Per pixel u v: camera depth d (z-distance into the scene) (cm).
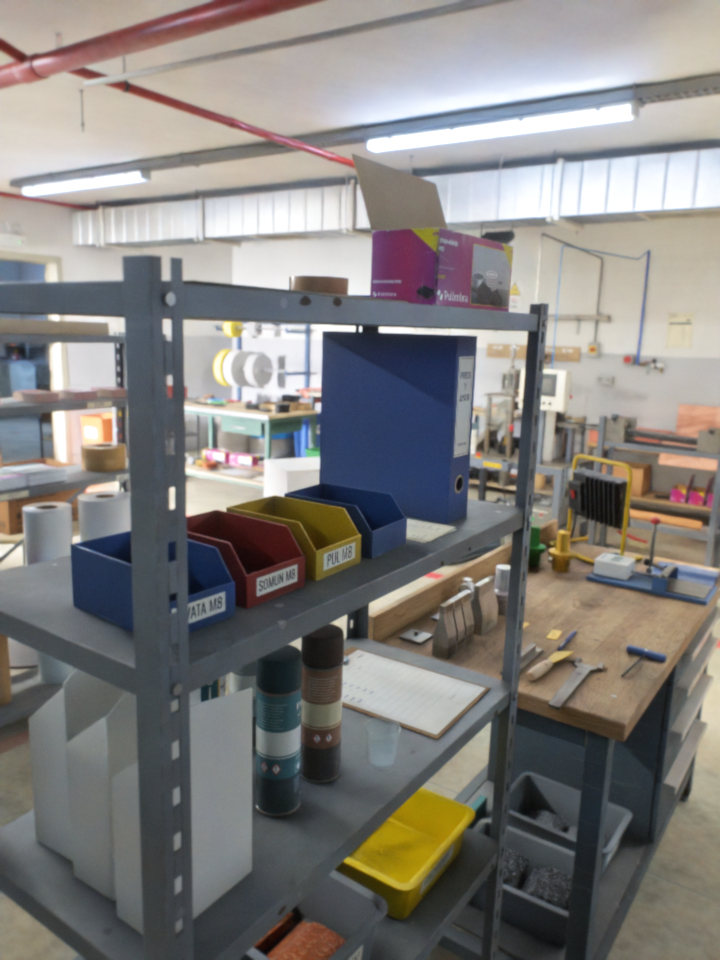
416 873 146.3
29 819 104.2
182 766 73.3
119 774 83.2
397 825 160.2
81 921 86.9
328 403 139.4
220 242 668.1
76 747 89.3
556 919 172.4
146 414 64.8
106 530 307.8
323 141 441.0
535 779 222.3
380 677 149.3
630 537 568.3
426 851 152.5
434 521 130.0
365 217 556.5
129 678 72.4
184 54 322.0
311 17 279.3
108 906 89.2
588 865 152.8
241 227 626.6
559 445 568.5
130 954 82.5
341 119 414.5
